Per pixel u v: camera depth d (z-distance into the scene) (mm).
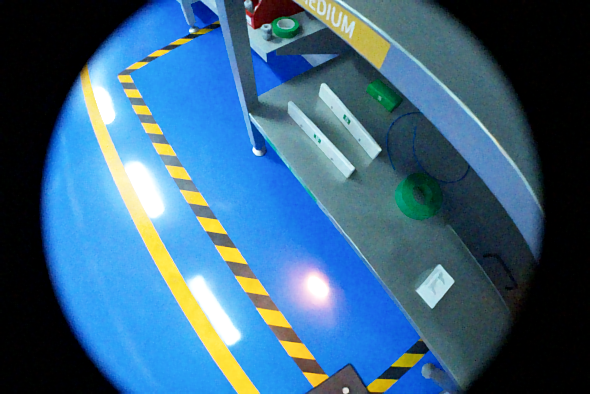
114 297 608
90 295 603
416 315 425
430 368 577
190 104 793
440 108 137
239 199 703
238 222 684
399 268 449
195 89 812
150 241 656
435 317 424
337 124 534
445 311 428
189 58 856
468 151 137
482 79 130
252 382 567
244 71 417
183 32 902
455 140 141
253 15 471
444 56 133
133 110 781
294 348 595
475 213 481
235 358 583
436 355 413
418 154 521
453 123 135
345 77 575
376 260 451
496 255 420
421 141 532
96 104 787
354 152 515
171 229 670
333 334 609
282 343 597
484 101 124
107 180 704
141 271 633
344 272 656
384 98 532
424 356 597
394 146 524
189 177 715
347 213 476
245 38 355
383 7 145
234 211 692
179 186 706
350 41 162
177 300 616
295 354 591
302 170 498
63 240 642
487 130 118
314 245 674
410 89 147
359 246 458
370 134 525
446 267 452
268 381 570
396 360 593
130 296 612
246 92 469
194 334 594
